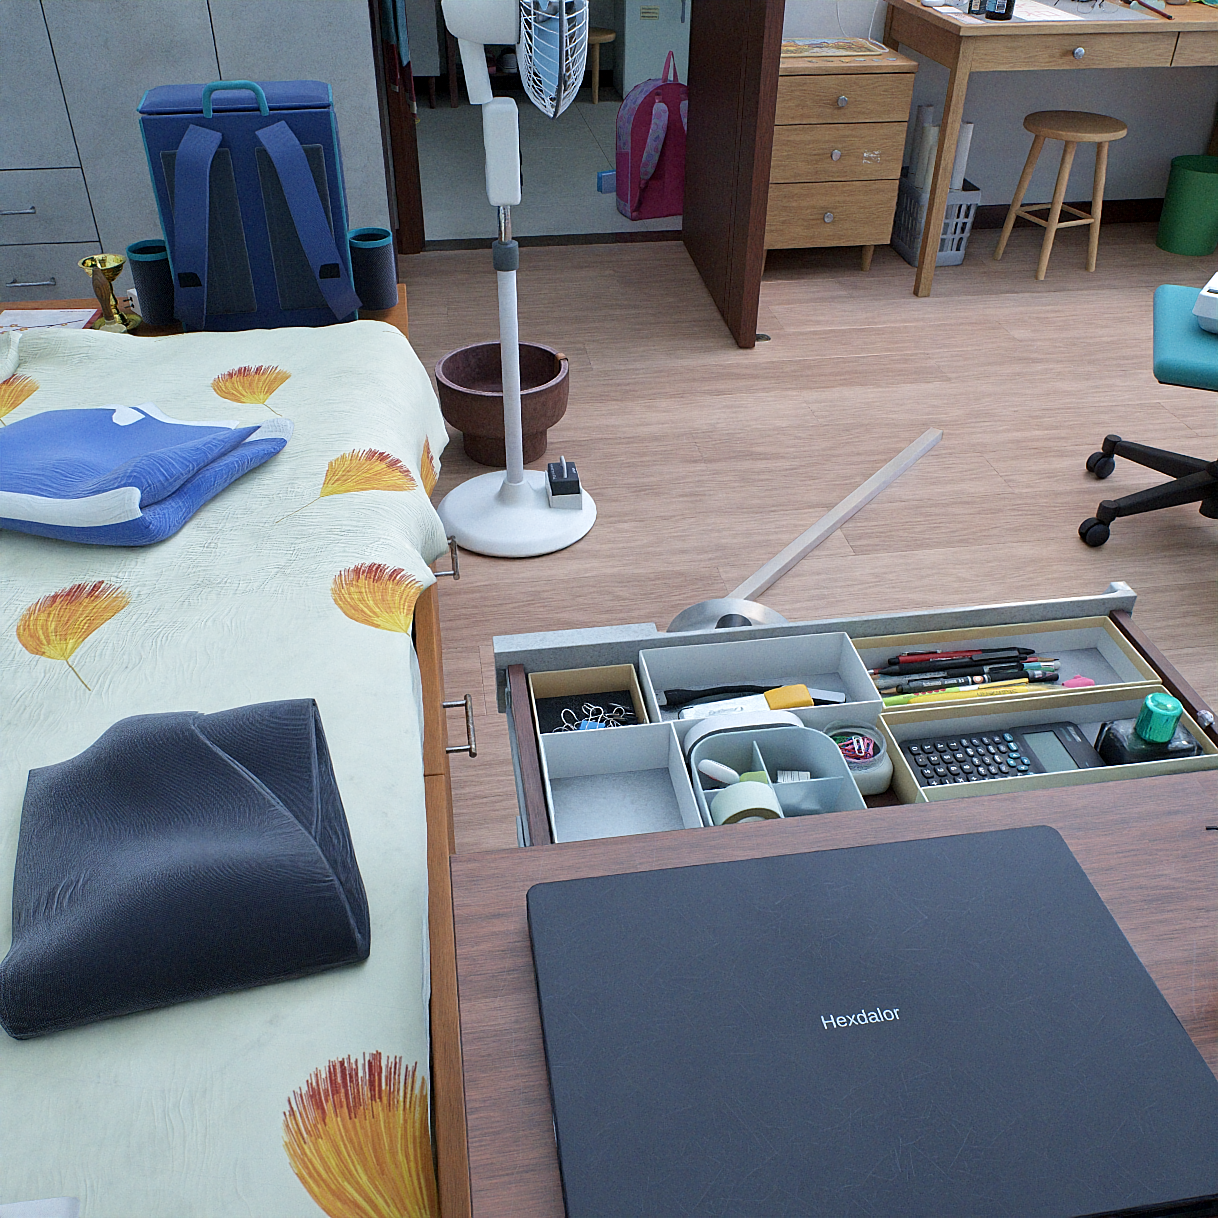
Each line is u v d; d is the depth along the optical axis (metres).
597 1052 0.580
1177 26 3.167
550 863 0.706
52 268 3.111
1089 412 2.902
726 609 1.578
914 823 0.735
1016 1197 0.523
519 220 4.097
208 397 1.685
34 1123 0.784
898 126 3.405
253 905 0.869
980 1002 0.605
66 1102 0.796
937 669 1.023
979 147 3.908
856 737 0.936
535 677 0.988
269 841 0.935
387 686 1.169
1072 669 1.046
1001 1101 0.560
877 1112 0.555
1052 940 0.638
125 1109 0.790
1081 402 2.948
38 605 1.262
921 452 2.693
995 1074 0.572
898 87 3.340
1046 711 0.970
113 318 1.983
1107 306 3.484
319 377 1.731
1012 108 3.849
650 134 3.896
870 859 0.684
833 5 3.577
